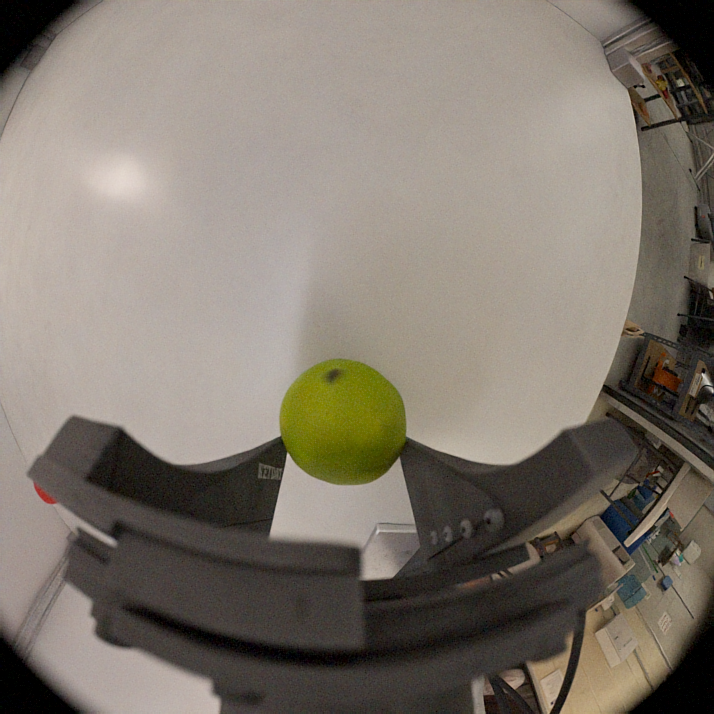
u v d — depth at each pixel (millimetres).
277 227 126
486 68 84
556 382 167
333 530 212
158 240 122
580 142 99
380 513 204
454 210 125
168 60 65
